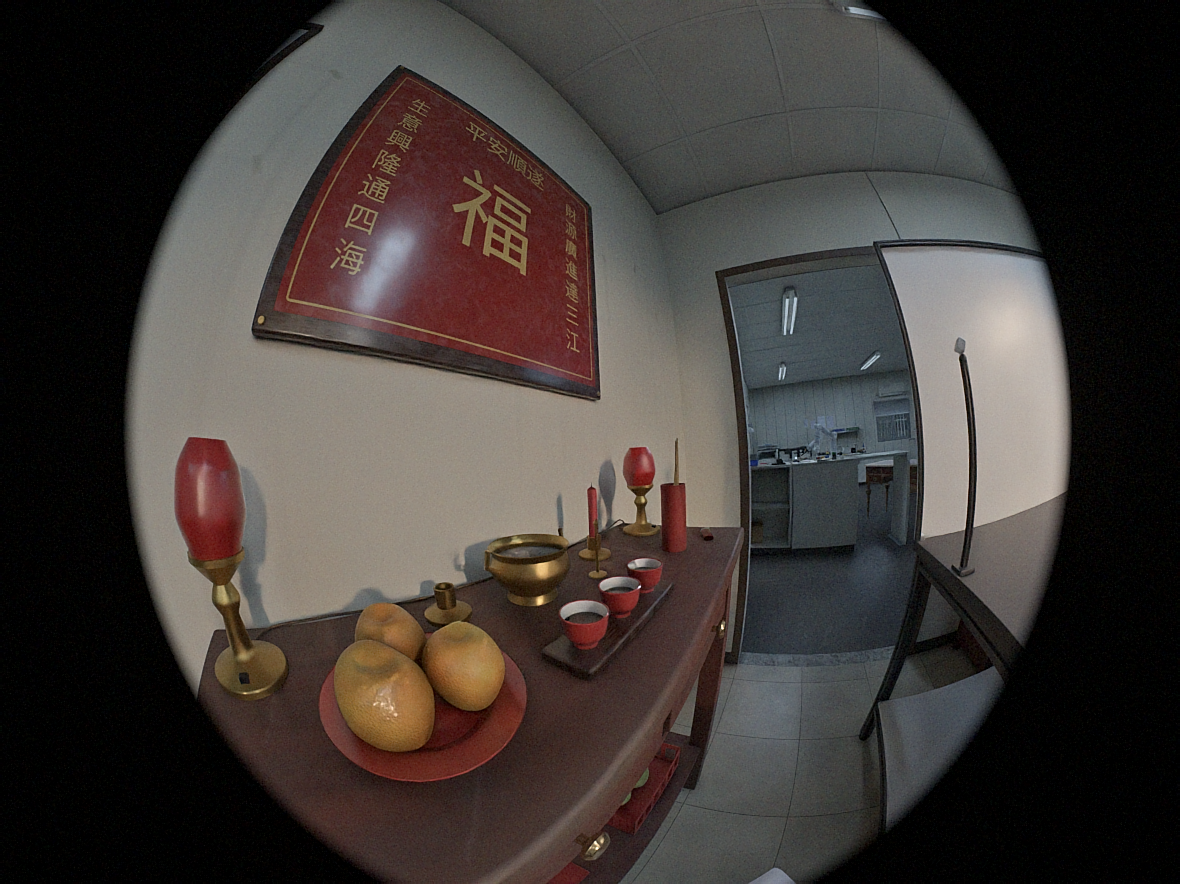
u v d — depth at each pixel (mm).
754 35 364
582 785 96
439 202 399
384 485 344
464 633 181
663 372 1351
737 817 330
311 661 131
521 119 607
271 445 202
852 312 2653
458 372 472
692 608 325
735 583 1324
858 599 1381
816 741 517
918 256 481
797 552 2576
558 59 610
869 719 402
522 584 341
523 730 143
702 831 315
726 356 1429
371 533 315
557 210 708
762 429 7314
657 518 1154
